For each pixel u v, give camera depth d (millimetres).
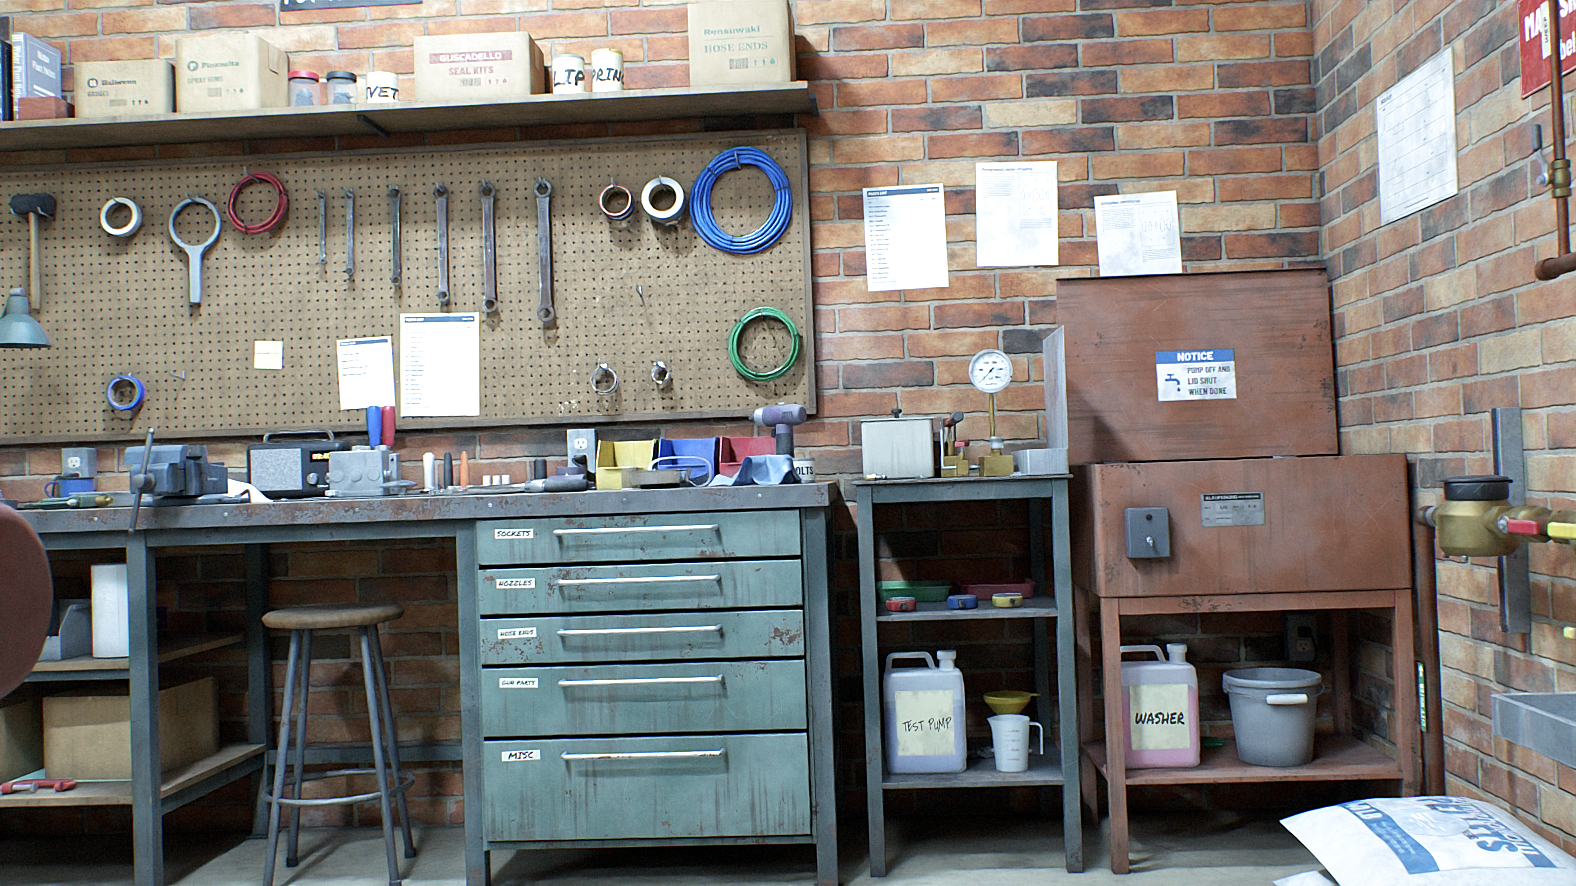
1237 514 3117
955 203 3745
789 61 3548
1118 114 3726
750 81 3553
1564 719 1854
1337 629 3531
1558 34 2115
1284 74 3705
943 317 3740
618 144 3771
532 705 3078
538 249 3777
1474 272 2773
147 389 3827
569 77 3615
